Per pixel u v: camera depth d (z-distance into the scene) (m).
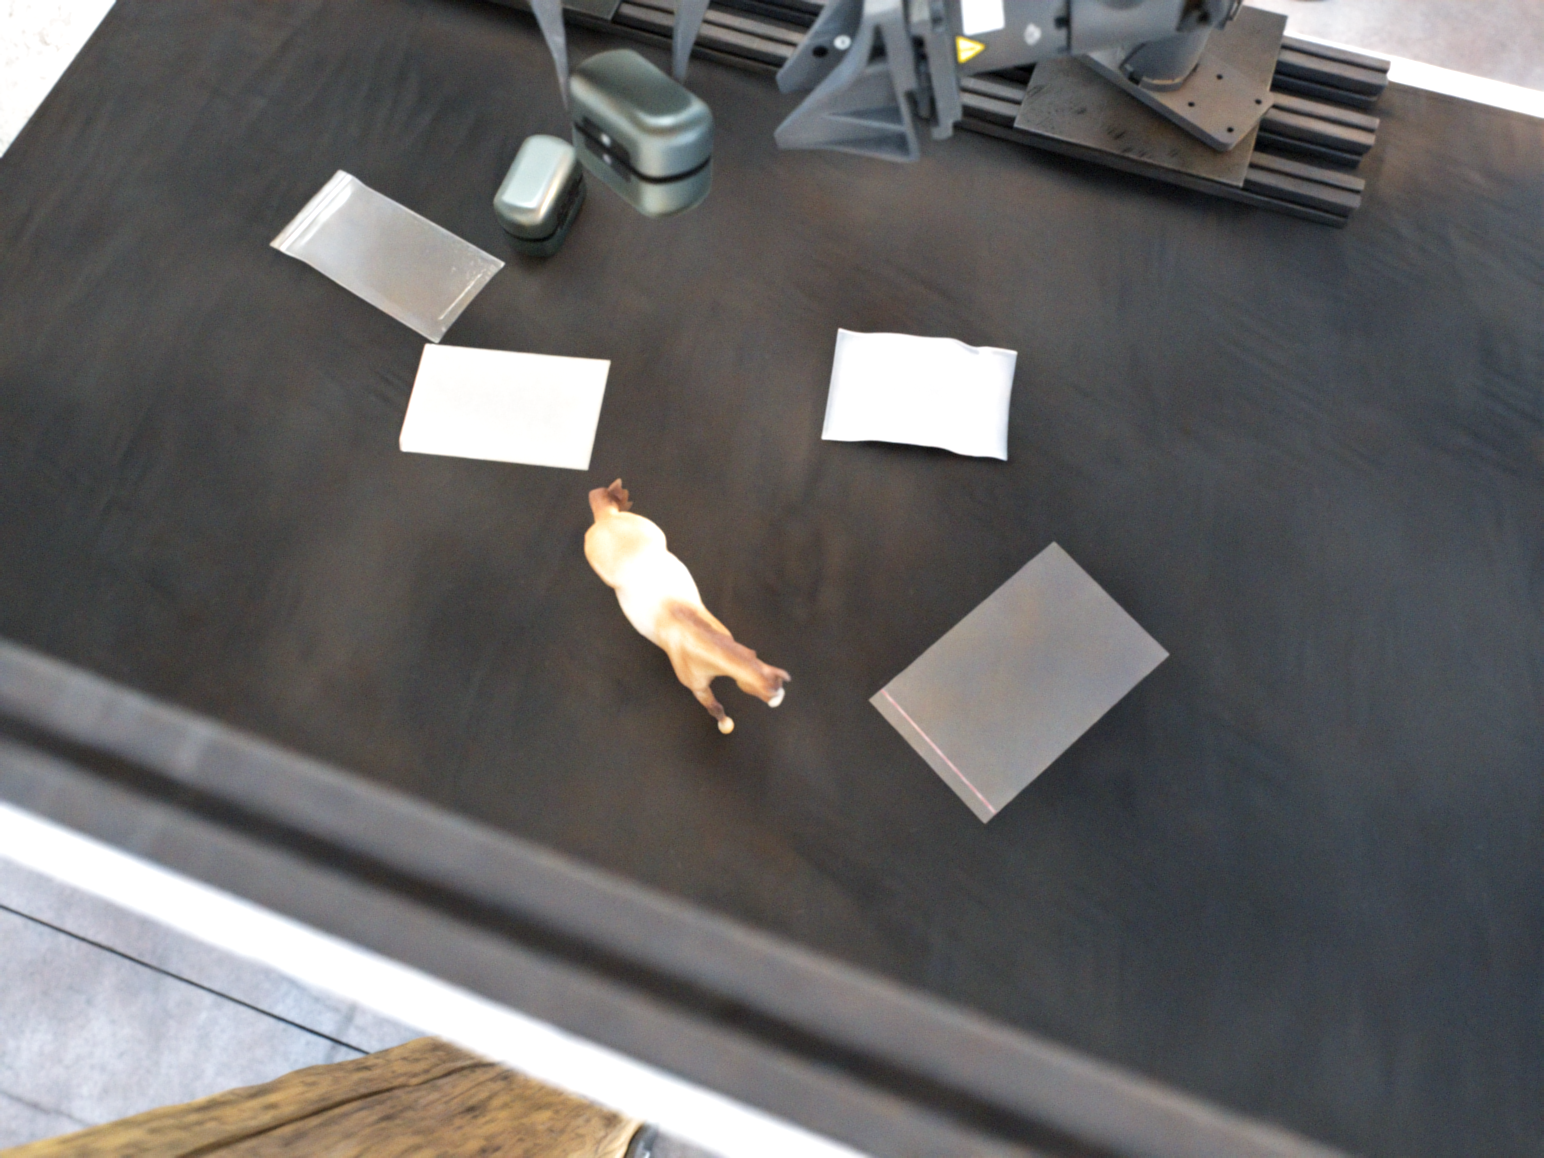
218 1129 0.640
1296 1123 0.679
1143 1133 0.188
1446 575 0.798
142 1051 1.429
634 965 0.205
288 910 0.204
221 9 1.014
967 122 0.937
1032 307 0.884
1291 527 0.814
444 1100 0.880
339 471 0.849
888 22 0.473
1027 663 0.783
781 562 0.814
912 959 0.717
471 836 0.208
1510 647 0.779
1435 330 0.868
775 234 0.914
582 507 0.833
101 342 0.894
